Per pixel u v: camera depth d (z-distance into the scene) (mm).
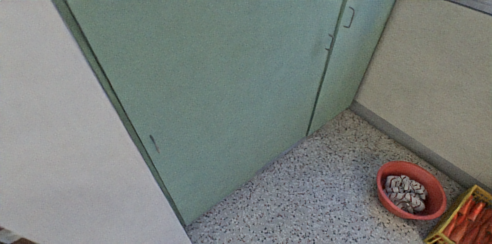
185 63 797
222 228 1585
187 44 760
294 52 1161
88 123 488
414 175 1687
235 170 1488
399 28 1543
